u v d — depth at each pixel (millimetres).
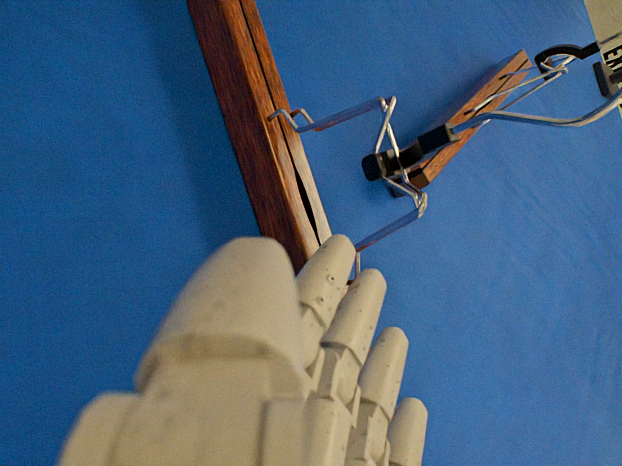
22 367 185
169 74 262
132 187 232
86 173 220
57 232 205
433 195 395
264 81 260
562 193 569
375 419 131
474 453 343
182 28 276
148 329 219
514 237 465
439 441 323
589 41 814
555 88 647
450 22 497
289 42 331
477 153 461
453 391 346
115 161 230
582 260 556
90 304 206
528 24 645
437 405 331
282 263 53
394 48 415
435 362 342
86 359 200
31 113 211
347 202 326
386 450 130
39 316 193
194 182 255
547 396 428
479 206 438
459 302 379
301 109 254
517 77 487
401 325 329
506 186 482
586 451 447
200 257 245
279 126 259
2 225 193
